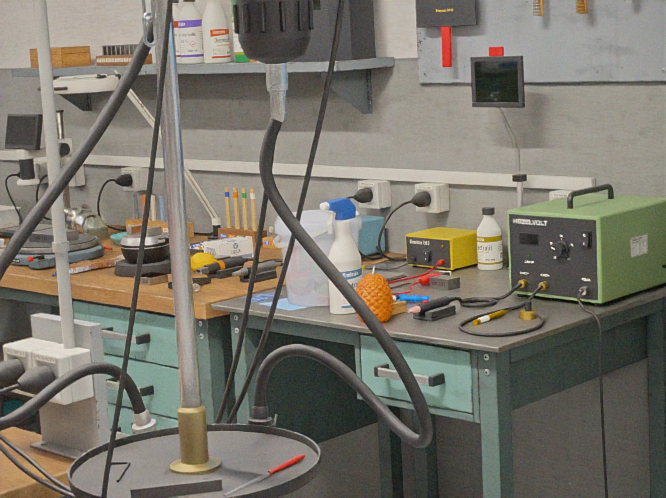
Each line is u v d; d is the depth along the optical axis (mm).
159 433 1780
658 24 3148
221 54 3980
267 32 1589
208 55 3976
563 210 3050
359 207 3885
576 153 3369
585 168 3358
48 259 3834
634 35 3194
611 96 3279
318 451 1657
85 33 4609
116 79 3820
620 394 3389
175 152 1581
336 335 3019
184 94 4317
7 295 3877
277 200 1637
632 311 3072
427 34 3606
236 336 3244
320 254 1611
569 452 3520
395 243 3814
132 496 1544
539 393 2920
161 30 1558
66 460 2089
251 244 3837
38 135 4409
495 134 3526
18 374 2082
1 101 5003
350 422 3762
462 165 3614
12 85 4941
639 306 3091
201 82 4255
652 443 3241
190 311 1613
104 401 2082
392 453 3826
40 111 4849
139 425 1794
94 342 2061
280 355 1779
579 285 3001
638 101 3232
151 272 3581
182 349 1618
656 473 3246
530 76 3407
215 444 1735
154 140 1518
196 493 1558
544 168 3440
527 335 2764
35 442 2189
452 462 3794
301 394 3619
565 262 3017
